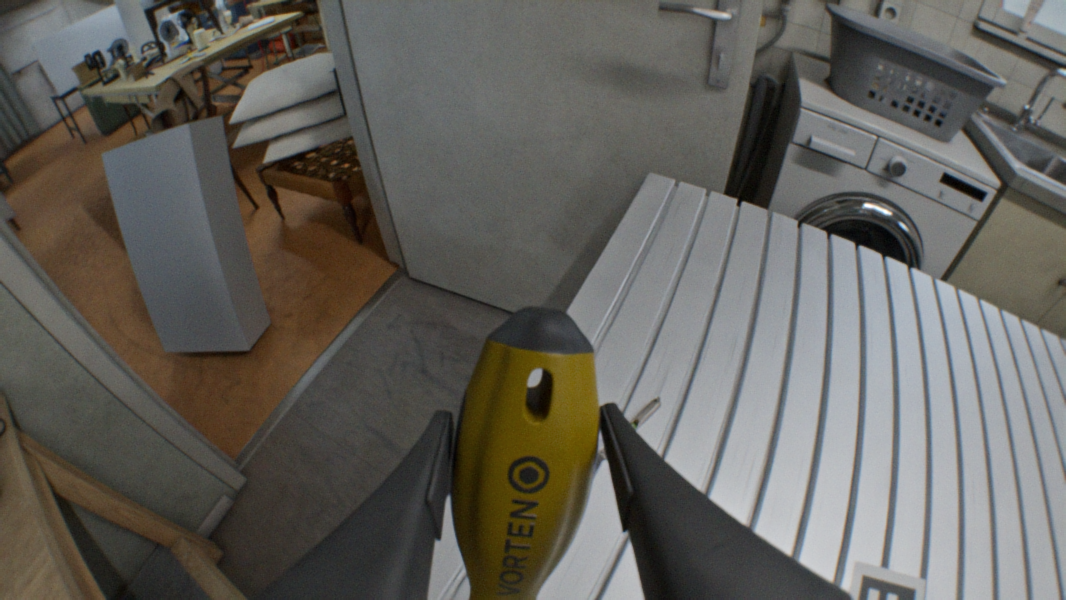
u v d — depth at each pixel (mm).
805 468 351
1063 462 279
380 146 1269
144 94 1840
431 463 98
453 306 1601
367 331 1537
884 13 905
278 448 1224
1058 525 236
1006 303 797
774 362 436
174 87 1308
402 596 63
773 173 1151
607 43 787
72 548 372
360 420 1298
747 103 1432
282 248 1882
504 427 100
